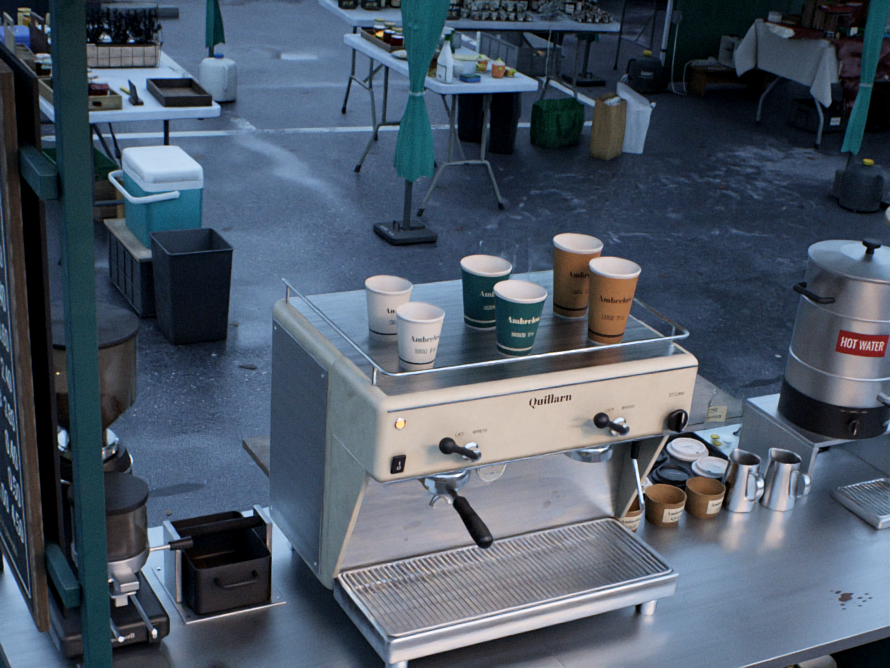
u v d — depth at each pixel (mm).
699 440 3284
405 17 6775
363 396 2211
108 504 2185
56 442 1812
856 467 3270
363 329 2405
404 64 7379
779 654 2562
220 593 2481
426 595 2443
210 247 5890
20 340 1719
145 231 5891
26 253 1762
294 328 2423
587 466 2661
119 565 2226
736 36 10786
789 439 3123
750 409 3224
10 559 2031
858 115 8352
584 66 10784
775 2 11051
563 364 2356
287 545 2727
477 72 7376
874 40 8131
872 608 2732
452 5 8604
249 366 5643
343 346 2334
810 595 2752
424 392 2208
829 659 3008
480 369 2305
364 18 8390
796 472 3001
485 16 8674
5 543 2047
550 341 2439
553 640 2532
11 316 1721
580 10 9273
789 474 3011
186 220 5925
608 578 2622
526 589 2492
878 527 3011
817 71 9371
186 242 5832
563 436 2370
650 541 2877
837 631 2648
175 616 2483
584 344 2442
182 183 5835
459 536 2585
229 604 2502
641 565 2599
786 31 9510
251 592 2514
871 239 2998
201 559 2634
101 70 6666
